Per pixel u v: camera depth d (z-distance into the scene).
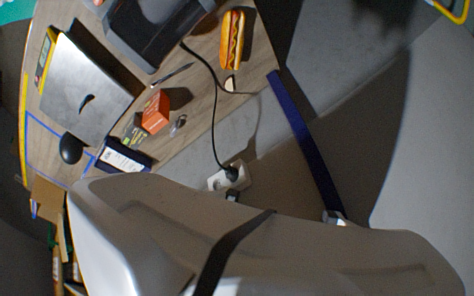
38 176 0.491
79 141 0.450
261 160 0.514
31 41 0.184
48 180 0.554
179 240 0.055
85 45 0.303
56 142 0.442
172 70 0.461
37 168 0.465
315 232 0.067
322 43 0.547
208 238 0.058
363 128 0.377
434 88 0.253
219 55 0.474
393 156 0.305
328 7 0.595
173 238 0.055
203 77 0.511
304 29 0.619
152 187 0.085
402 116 0.314
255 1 0.912
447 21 0.206
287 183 0.445
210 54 0.464
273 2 0.812
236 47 0.428
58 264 0.614
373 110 0.374
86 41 0.298
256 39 0.468
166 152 0.707
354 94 0.422
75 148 0.426
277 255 0.052
